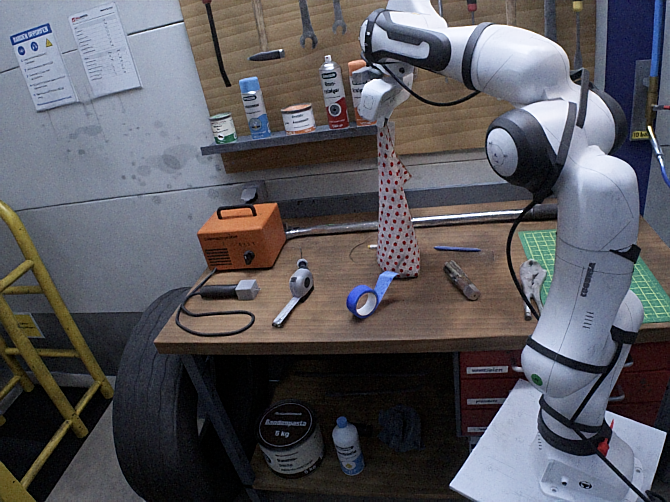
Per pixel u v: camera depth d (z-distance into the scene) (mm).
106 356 2381
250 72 1487
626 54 1291
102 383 2250
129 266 2022
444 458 1525
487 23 680
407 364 1952
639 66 1291
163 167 1738
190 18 1423
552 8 1209
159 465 1273
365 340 1068
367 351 1084
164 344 1185
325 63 1363
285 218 1736
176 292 1590
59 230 1984
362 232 1539
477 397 1150
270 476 1571
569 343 629
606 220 558
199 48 1470
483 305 1104
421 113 1473
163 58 1521
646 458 828
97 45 1522
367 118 1005
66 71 1587
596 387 679
